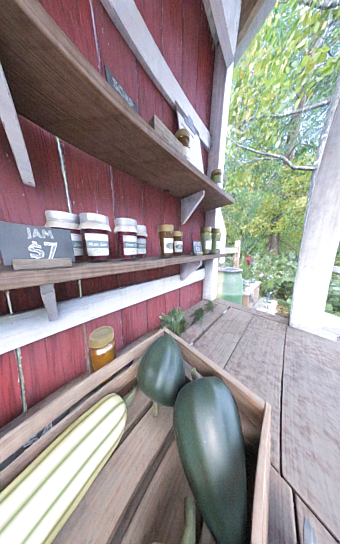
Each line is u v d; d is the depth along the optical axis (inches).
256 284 84.04
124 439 11.39
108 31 17.30
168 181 21.02
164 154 15.25
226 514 7.08
